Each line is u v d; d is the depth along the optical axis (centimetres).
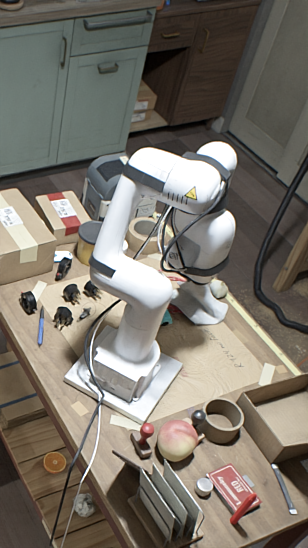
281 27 317.2
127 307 120.4
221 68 337.5
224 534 113.7
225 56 332.4
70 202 167.0
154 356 128.3
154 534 111.8
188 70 329.9
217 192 103.2
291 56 316.4
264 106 342.1
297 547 205.1
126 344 124.1
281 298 281.9
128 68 296.9
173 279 157.0
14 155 309.1
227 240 116.7
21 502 211.2
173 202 105.9
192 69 330.2
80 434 126.3
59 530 174.1
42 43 269.8
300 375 130.0
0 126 293.2
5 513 208.3
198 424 122.6
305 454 125.6
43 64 277.6
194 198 102.8
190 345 143.3
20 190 326.4
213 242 116.5
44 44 270.5
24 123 297.2
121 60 291.5
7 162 310.7
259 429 124.1
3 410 193.4
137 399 129.8
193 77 334.6
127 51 289.0
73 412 129.8
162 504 101.6
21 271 152.4
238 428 123.4
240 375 138.2
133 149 356.8
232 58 335.2
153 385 133.1
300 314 275.8
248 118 355.6
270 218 320.3
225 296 154.5
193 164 103.4
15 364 205.6
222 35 321.3
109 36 280.0
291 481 121.5
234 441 126.9
